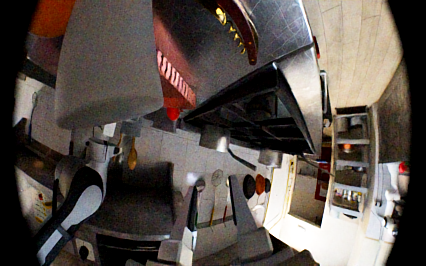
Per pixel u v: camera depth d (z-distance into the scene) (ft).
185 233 0.174
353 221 2.073
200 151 2.660
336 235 2.821
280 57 0.361
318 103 0.481
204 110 1.178
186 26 0.330
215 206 2.903
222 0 0.201
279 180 5.660
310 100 0.497
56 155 0.674
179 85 0.671
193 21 0.308
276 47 0.315
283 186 6.209
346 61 1.647
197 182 2.520
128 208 1.121
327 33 1.540
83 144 1.145
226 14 0.267
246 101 2.718
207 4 0.218
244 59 0.431
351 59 1.438
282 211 6.180
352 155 3.135
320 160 2.311
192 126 2.358
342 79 2.289
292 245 5.421
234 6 0.209
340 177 3.700
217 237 2.939
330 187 4.223
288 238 5.933
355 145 2.765
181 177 2.367
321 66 2.576
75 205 0.259
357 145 2.631
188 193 0.260
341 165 3.271
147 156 1.955
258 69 0.472
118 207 1.021
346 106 3.237
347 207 2.654
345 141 3.197
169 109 1.285
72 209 0.231
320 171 9.091
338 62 1.930
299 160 12.092
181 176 2.368
